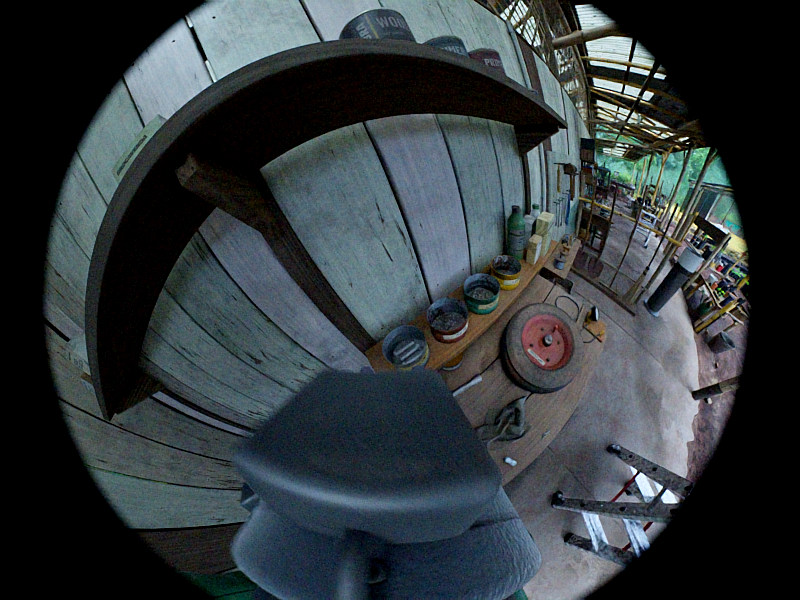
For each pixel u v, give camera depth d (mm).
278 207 199
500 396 431
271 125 65
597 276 1042
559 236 919
